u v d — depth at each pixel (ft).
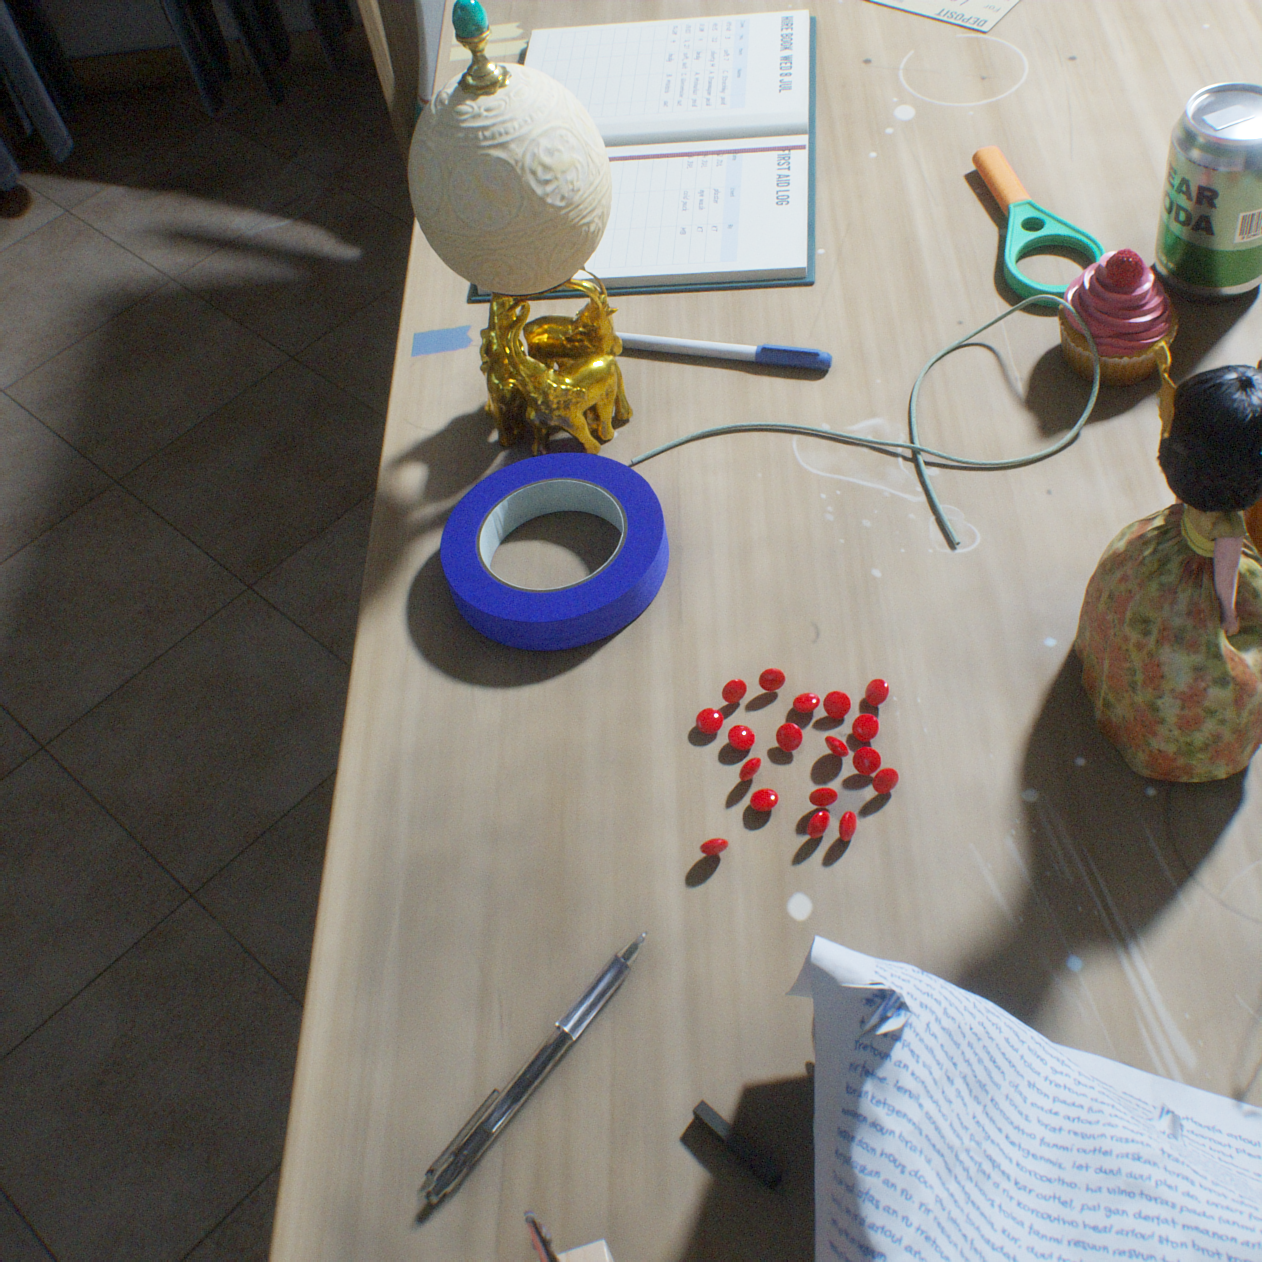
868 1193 1.633
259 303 8.309
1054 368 2.963
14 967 5.830
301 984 5.647
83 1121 5.399
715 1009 2.197
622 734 2.524
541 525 2.849
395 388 3.145
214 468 7.502
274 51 8.589
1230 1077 2.052
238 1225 5.101
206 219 8.876
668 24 3.854
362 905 2.372
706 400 3.016
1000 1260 1.658
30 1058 5.579
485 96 2.471
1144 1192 1.702
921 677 2.530
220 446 7.600
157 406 7.852
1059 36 3.699
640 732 2.522
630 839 2.394
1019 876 2.277
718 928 2.278
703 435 2.954
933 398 2.948
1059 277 3.133
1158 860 2.268
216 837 6.107
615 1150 2.082
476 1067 2.181
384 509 2.923
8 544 7.322
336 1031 2.241
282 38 8.653
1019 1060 1.863
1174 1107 2.018
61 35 9.646
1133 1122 1.811
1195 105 2.845
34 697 6.686
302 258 8.527
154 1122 5.367
